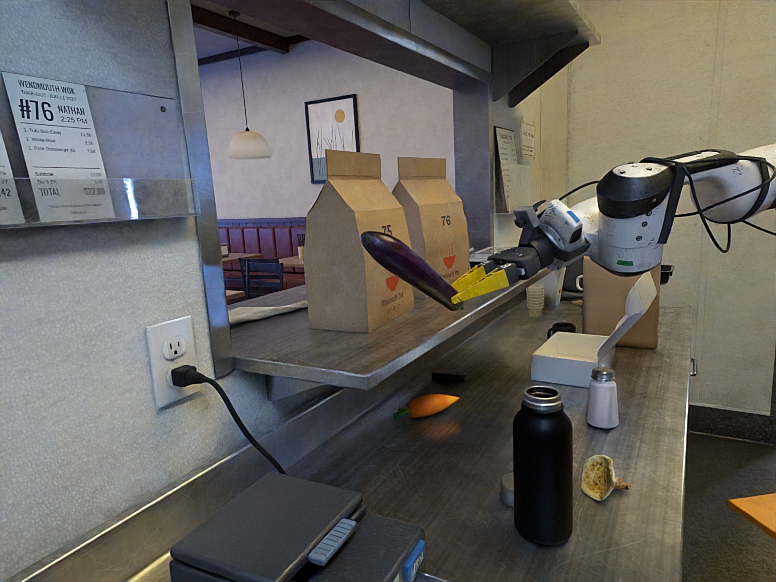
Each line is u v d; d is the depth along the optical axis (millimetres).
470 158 1798
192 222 742
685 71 2490
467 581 618
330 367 734
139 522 658
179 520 709
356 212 878
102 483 649
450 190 1283
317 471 878
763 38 2333
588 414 991
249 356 807
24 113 548
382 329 926
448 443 950
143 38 668
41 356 582
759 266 2490
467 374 1298
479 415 1060
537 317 1825
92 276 624
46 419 590
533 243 867
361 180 980
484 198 1800
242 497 564
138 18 661
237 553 477
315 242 918
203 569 481
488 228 1813
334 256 912
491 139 1774
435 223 1177
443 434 986
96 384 635
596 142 2730
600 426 972
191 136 730
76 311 611
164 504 687
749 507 851
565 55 1813
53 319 590
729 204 879
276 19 1003
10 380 557
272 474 607
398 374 1222
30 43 560
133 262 668
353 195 914
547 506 653
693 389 2724
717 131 2472
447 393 1183
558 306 1974
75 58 599
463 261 1285
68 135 583
